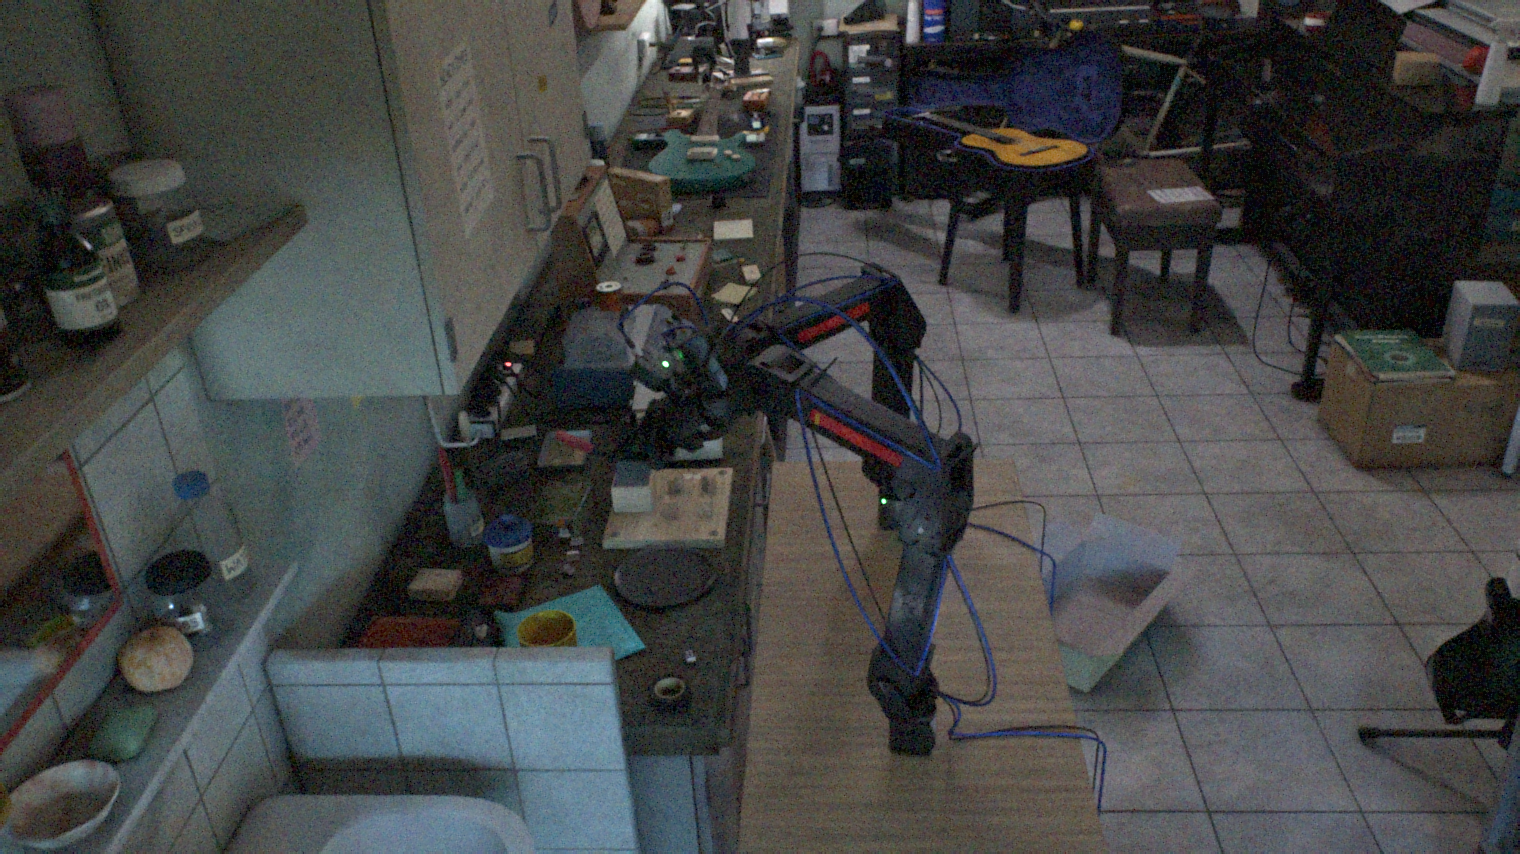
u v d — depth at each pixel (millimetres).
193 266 1166
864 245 5480
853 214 5838
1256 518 3483
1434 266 3824
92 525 1252
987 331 4642
